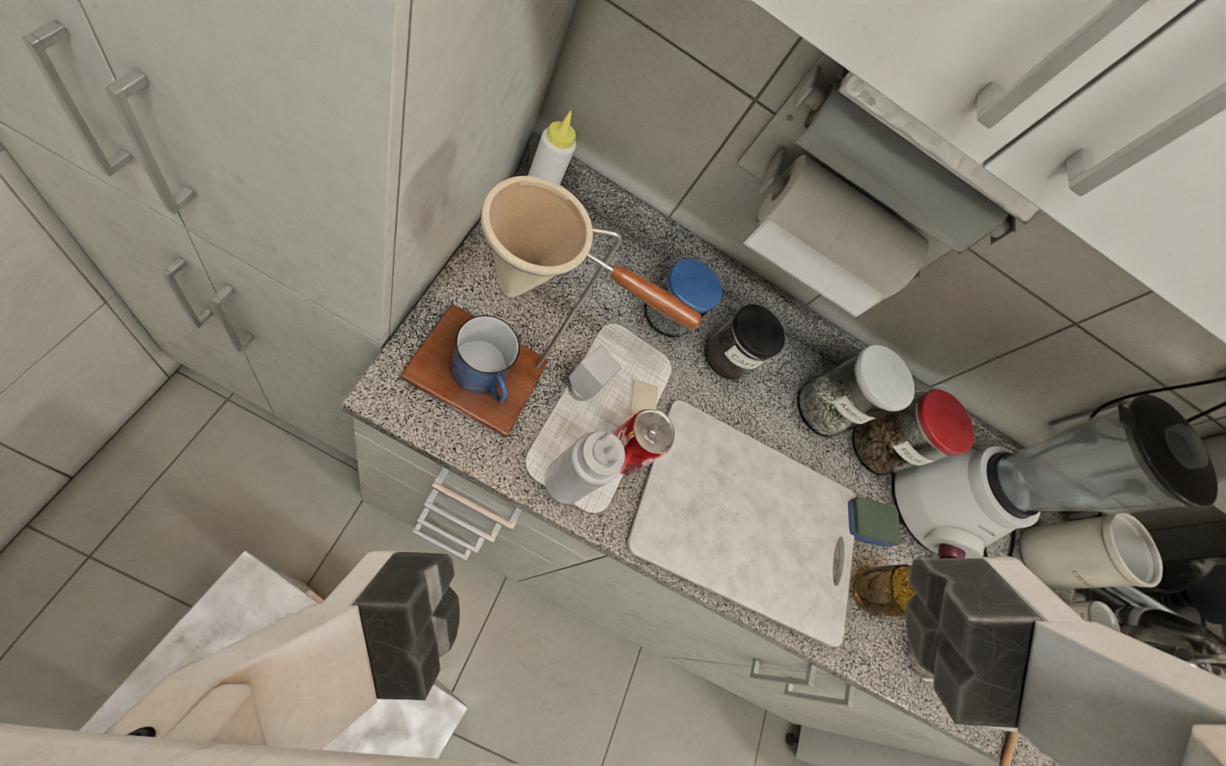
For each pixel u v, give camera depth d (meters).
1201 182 0.356
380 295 0.658
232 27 0.413
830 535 0.904
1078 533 0.983
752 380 0.991
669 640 1.249
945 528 0.916
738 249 0.980
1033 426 1.035
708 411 0.929
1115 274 0.755
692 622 1.015
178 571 1.279
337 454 1.509
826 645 0.835
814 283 0.822
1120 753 0.064
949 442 0.874
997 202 0.654
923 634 0.086
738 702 1.632
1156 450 0.684
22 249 0.866
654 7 0.716
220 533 1.339
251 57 0.430
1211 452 0.882
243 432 1.446
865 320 0.994
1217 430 0.886
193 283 0.874
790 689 1.052
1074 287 0.792
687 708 1.573
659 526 0.803
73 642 1.165
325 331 0.813
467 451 0.757
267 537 1.372
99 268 1.007
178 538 1.304
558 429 0.816
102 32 0.476
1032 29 0.329
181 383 1.437
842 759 1.401
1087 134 0.360
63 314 1.008
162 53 0.467
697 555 0.806
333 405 1.101
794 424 0.986
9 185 0.796
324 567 1.391
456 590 1.481
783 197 0.737
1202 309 0.419
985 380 0.993
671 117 0.830
